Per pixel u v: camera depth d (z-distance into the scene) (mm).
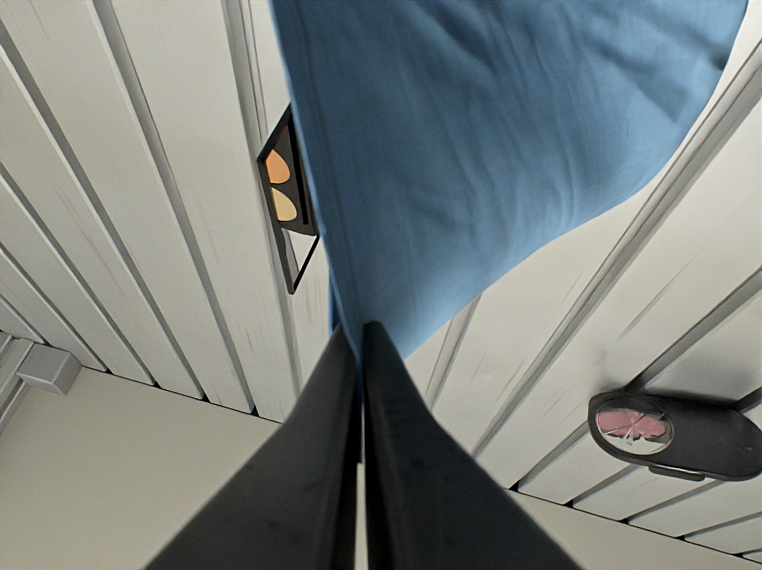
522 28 134
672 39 152
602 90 148
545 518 580
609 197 158
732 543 544
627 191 165
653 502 509
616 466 462
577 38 144
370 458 70
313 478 55
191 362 529
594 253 258
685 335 312
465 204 114
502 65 128
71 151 314
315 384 71
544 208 134
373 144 92
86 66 246
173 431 605
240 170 277
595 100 146
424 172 105
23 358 596
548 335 326
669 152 169
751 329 273
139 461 588
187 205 314
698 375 319
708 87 161
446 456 58
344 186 81
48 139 298
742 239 228
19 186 346
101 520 559
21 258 435
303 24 74
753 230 223
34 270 448
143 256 379
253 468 56
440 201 108
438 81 112
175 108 253
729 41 156
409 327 104
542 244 142
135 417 610
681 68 156
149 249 368
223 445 600
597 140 147
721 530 522
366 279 88
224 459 593
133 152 288
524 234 130
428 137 107
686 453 317
